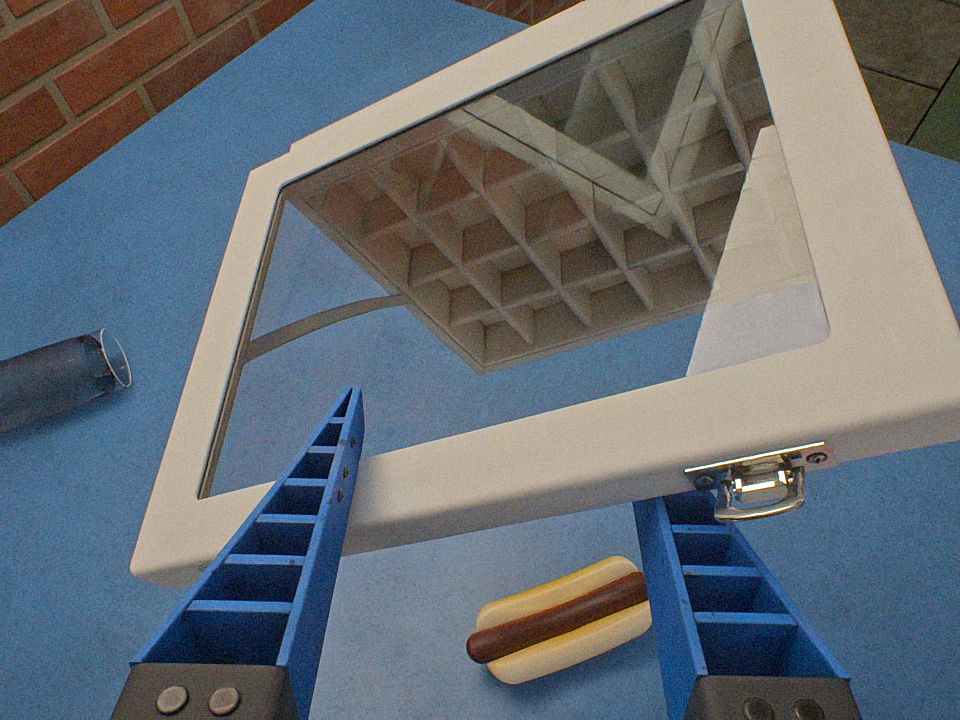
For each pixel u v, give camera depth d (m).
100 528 0.698
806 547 0.647
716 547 0.148
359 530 0.172
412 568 0.658
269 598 0.141
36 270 0.894
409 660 0.614
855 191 0.151
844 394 0.131
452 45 1.108
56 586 0.668
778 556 0.644
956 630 0.601
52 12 1.008
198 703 0.113
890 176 0.149
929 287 0.133
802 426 0.132
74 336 0.832
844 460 0.138
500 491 0.156
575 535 0.666
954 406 0.122
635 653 0.606
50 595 0.664
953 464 0.683
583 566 0.650
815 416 0.131
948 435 0.130
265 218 0.265
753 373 0.142
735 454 0.137
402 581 0.652
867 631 0.605
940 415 0.124
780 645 0.132
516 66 0.235
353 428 0.172
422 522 0.167
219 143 1.010
